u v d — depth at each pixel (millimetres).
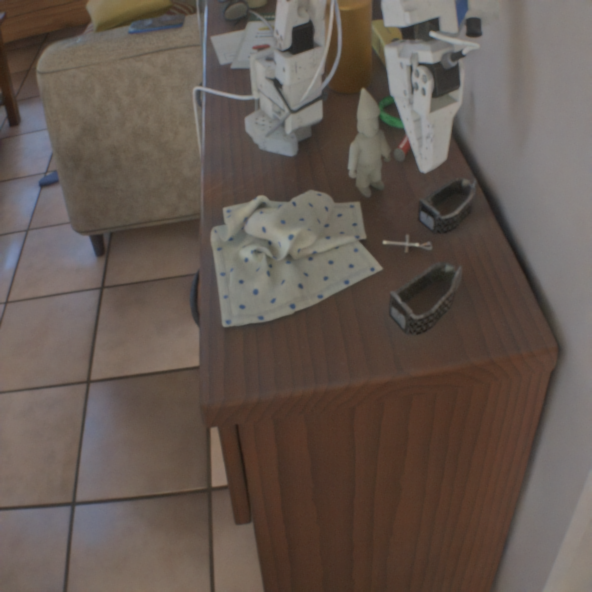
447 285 618
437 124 545
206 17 1145
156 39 1675
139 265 2009
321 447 593
